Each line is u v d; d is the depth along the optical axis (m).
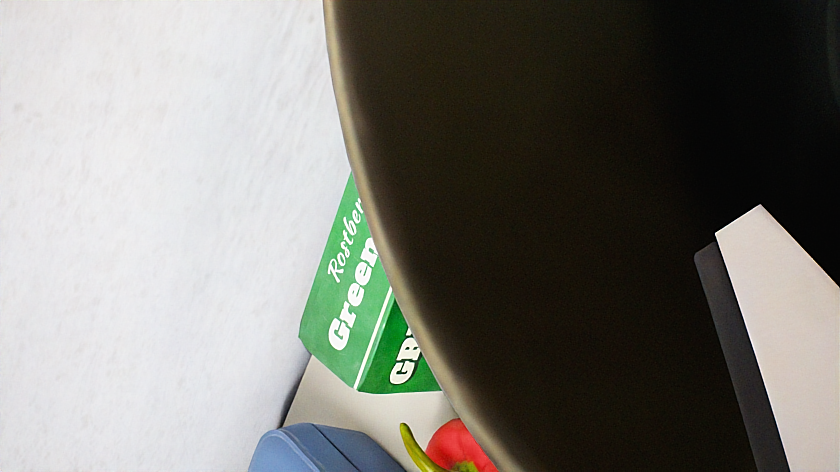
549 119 0.226
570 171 0.222
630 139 0.246
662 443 0.168
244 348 0.643
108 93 0.491
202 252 0.582
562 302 0.192
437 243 0.182
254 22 0.525
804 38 0.301
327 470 0.547
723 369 0.201
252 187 0.581
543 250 0.201
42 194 0.495
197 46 0.510
